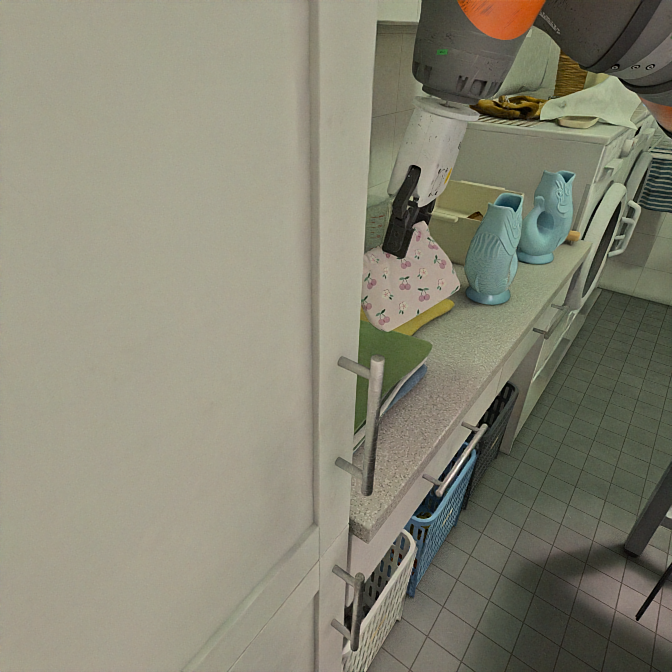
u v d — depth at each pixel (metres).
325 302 0.369
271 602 0.478
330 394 0.429
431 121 0.498
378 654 1.285
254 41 0.245
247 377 0.334
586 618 1.377
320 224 0.330
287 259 0.326
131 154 0.212
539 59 2.319
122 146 0.208
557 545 1.567
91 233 0.210
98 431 0.248
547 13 0.530
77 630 0.286
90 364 0.231
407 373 0.743
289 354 0.367
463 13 0.435
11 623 0.247
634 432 2.018
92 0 0.181
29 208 0.187
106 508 0.271
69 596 0.271
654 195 2.448
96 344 0.230
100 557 0.280
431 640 1.317
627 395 2.223
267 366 0.349
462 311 1.037
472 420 0.987
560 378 2.322
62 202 0.196
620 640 1.332
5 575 0.234
